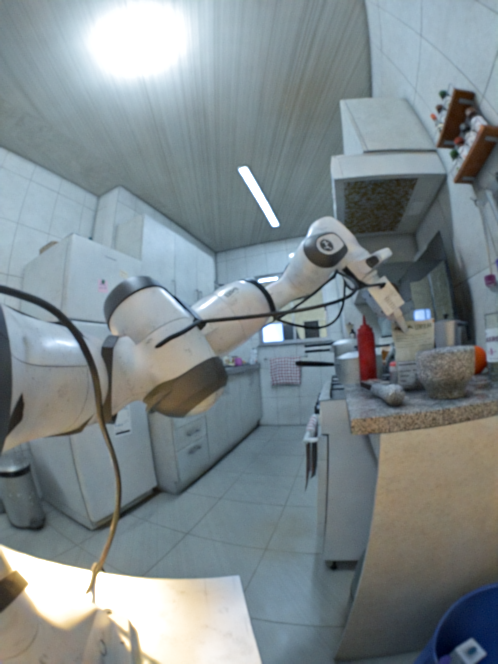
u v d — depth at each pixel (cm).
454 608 18.5
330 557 77.3
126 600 19.8
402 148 71.6
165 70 89.2
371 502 75.1
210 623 17.7
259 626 50.9
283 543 104.0
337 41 68.5
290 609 58.5
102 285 135.4
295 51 80.2
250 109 129.4
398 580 30.7
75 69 67.8
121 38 58.2
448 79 34.6
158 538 108.6
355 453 79.1
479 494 28.0
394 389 40.4
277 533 113.6
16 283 133.1
